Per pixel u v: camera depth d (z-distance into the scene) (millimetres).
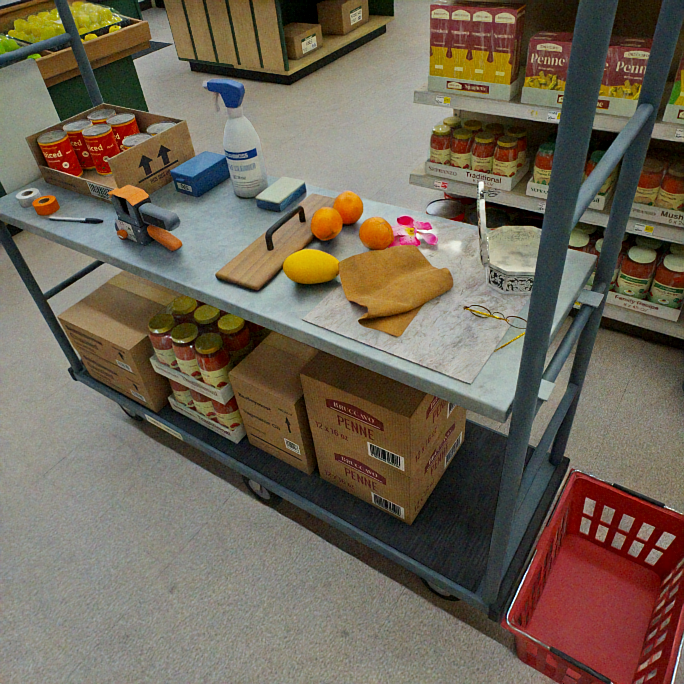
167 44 5874
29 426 2111
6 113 1523
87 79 1630
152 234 1239
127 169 1386
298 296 1092
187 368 1524
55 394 2224
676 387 1982
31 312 2637
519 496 1097
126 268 1254
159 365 1594
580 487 1515
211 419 1672
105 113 1601
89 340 1687
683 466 1752
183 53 4984
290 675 1416
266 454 1597
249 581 1602
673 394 1961
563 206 605
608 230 1037
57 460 1981
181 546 1700
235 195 1418
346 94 4372
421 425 1201
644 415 1906
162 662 1464
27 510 1840
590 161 1919
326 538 1678
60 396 2213
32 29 3002
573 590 1505
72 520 1798
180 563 1660
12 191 1604
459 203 2389
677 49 1895
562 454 1464
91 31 3112
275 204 1325
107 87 3276
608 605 1470
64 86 3074
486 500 1433
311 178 3388
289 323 1035
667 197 1821
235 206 1377
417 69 4654
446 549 1347
